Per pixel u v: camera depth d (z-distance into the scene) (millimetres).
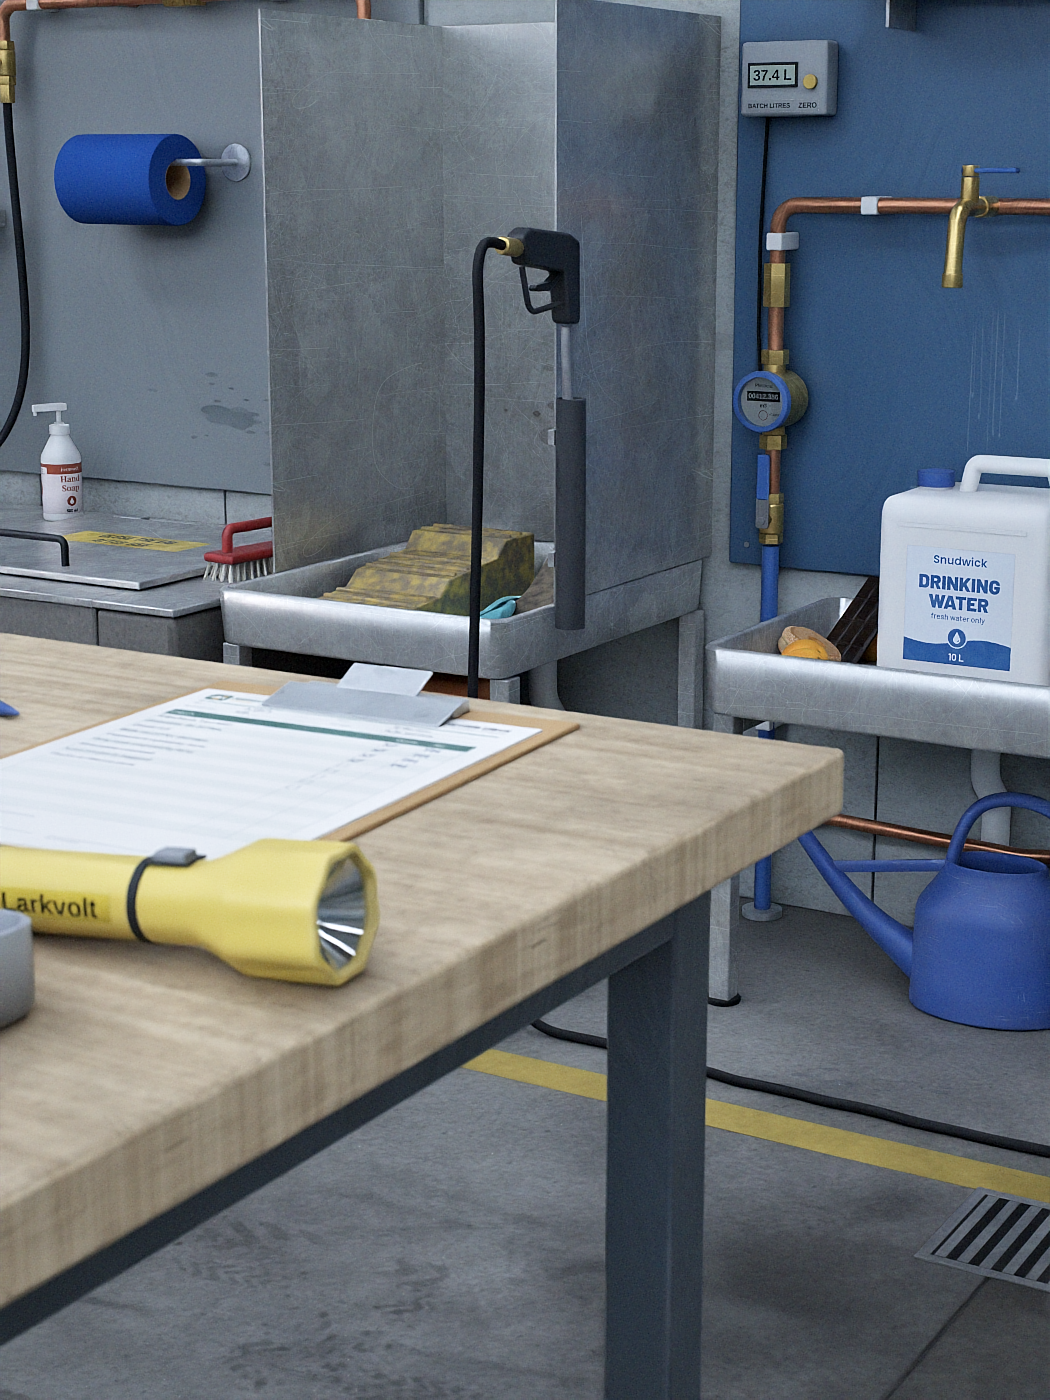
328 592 3328
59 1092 721
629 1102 1153
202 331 3773
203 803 1035
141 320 3836
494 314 3477
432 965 837
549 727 1180
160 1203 709
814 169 3157
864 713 2807
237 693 1253
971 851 3001
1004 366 3071
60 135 3849
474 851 976
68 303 3913
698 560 3344
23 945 773
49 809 1025
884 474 3192
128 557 3434
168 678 1309
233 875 807
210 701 1234
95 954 848
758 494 3211
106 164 3610
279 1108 759
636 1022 1141
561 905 911
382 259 3364
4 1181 657
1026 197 3010
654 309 3133
